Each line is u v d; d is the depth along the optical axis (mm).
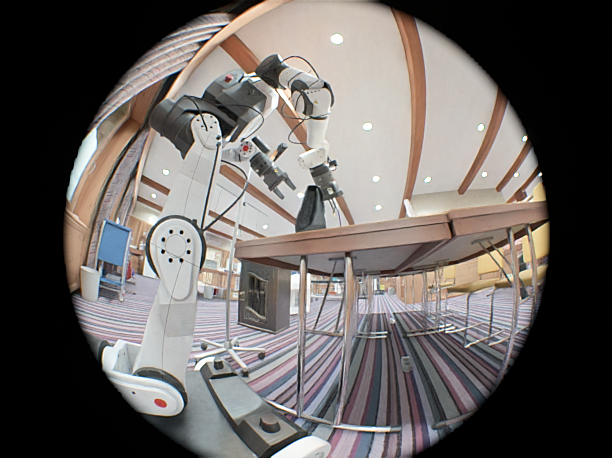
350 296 392
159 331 165
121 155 680
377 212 4551
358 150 2340
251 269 1760
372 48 653
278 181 572
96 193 433
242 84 348
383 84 1103
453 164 2002
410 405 246
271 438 109
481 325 576
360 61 869
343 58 872
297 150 2443
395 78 960
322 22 419
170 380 124
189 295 213
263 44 680
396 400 314
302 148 2396
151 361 119
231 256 928
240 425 136
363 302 4186
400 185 3116
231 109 353
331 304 4092
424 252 447
